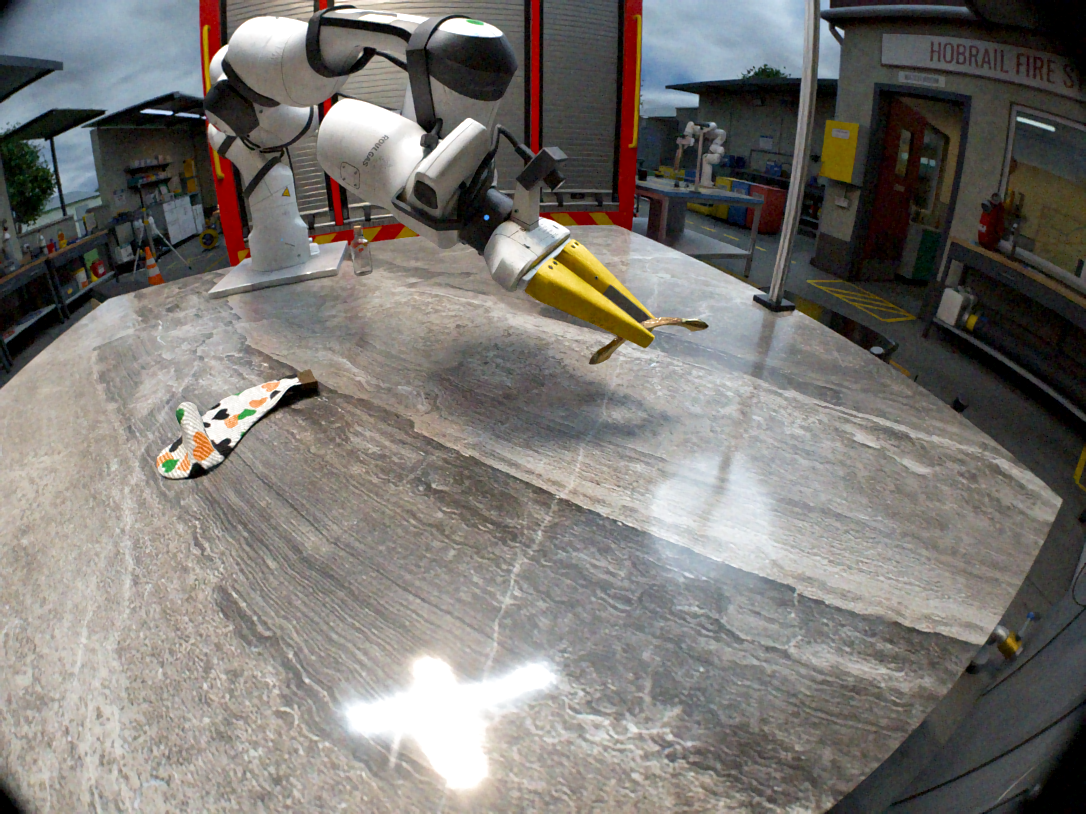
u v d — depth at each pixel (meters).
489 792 0.155
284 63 0.357
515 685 0.206
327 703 0.188
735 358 0.527
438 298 0.700
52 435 0.369
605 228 1.233
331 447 0.376
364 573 0.266
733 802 0.140
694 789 0.150
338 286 0.780
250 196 0.785
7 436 0.358
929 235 3.676
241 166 0.738
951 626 0.190
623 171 2.458
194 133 7.170
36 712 0.120
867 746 0.145
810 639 0.212
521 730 0.184
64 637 0.174
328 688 0.196
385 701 0.193
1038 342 1.850
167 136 6.051
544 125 2.223
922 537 0.262
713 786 0.149
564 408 0.430
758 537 0.286
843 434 0.387
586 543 0.291
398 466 0.357
